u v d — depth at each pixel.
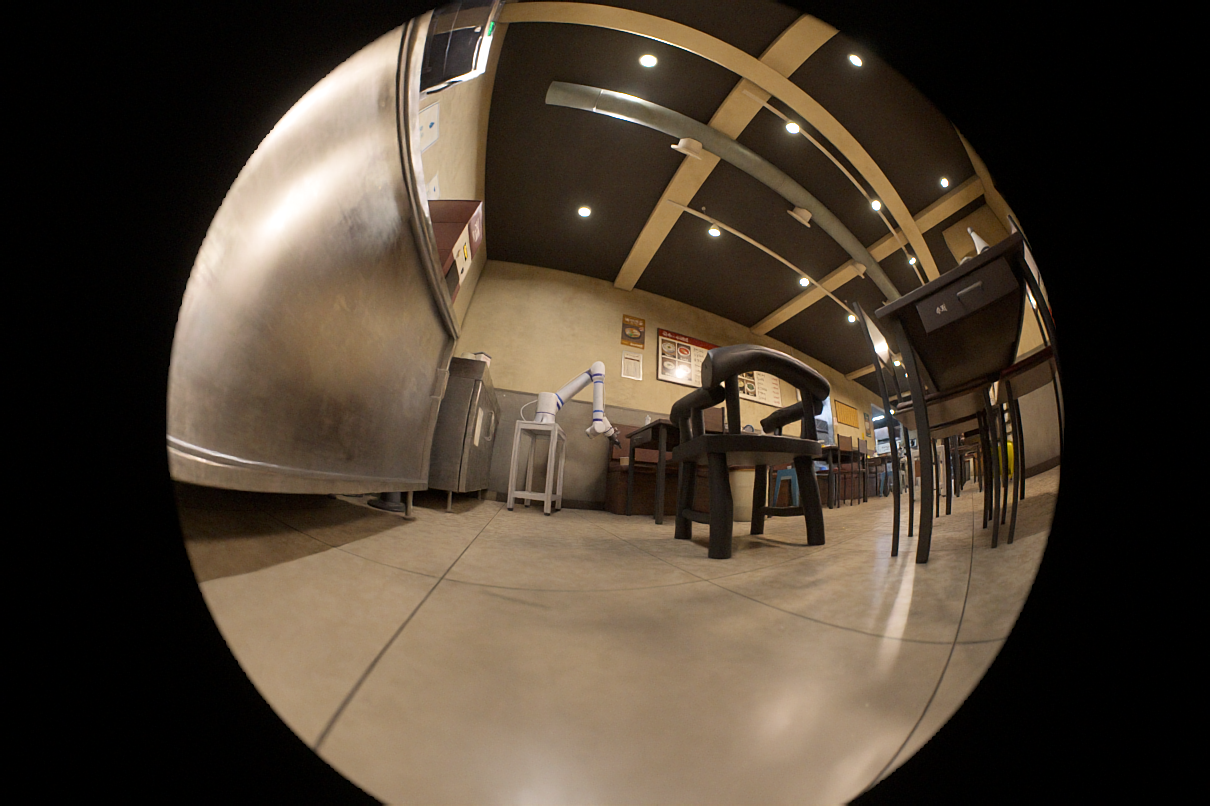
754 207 1.976
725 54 0.468
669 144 1.498
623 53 0.660
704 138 1.226
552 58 0.673
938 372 0.656
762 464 1.320
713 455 0.972
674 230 2.475
